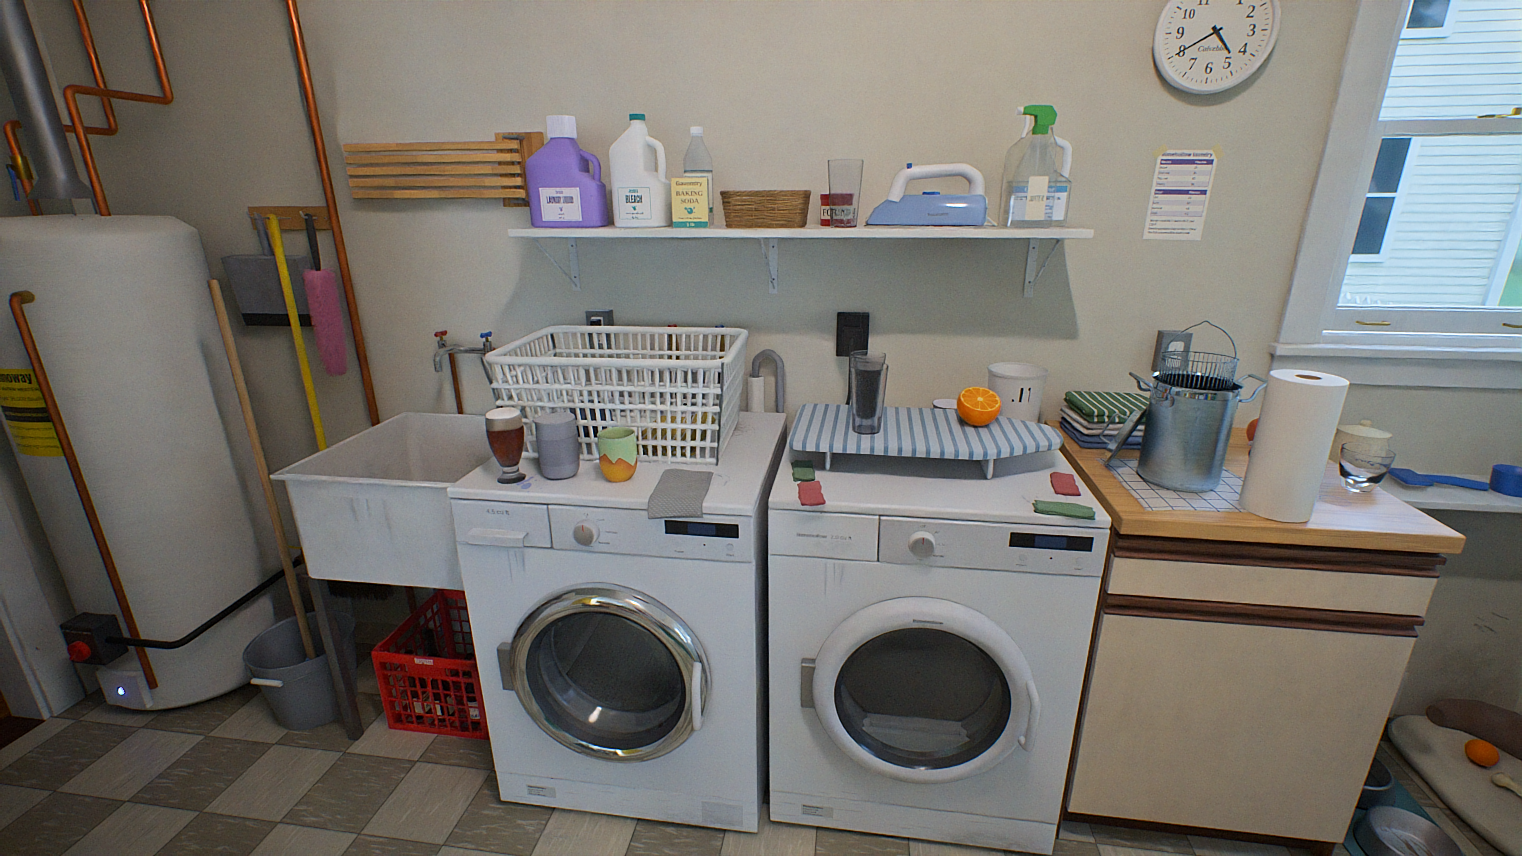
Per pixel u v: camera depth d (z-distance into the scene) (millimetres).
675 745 1535
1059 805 1537
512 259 1986
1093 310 1796
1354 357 1703
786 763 1614
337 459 1882
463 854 1621
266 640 2053
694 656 1457
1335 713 1414
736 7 1690
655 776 1635
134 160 2060
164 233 1811
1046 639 1407
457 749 1930
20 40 1662
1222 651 1407
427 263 2028
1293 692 1413
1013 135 1691
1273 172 1635
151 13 1884
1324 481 1485
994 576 1379
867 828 1645
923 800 1589
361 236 2032
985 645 1380
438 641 2221
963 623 1373
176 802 1765
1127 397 1757
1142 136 1651
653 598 1477
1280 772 1478
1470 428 1753
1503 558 1846
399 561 1721
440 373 2140
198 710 2083
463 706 1934
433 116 1886
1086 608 1371
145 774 1852
